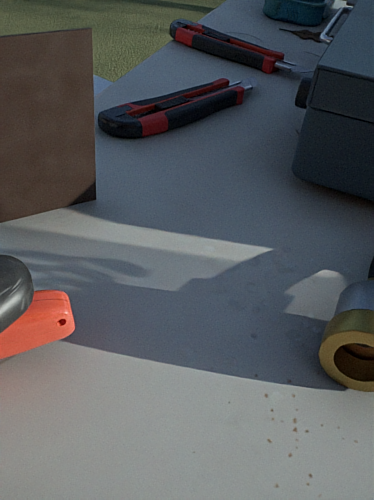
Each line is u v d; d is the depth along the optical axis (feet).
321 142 1.265
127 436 0.815
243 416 0.860
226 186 1.355
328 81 1.174
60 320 0.860
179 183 1.346
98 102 1.638
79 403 0.850
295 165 1.340
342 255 1.191
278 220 1.267
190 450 0.808
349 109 1.193
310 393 0.906
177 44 2.063
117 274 1.079
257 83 1.779
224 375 0.917
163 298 1.041
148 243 1.160
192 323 0.999
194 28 2.085
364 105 1.175
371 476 0.803
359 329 0.844
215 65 1.941
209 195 1.318
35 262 1.083
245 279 1.103
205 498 0.755
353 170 1.276
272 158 1.481
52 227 1.171
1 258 0.545
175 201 1.286
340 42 1.280
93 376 0.891
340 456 0.823
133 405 0.857
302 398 0.897
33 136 1.075
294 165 1.344
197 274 1.101
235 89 1.682
